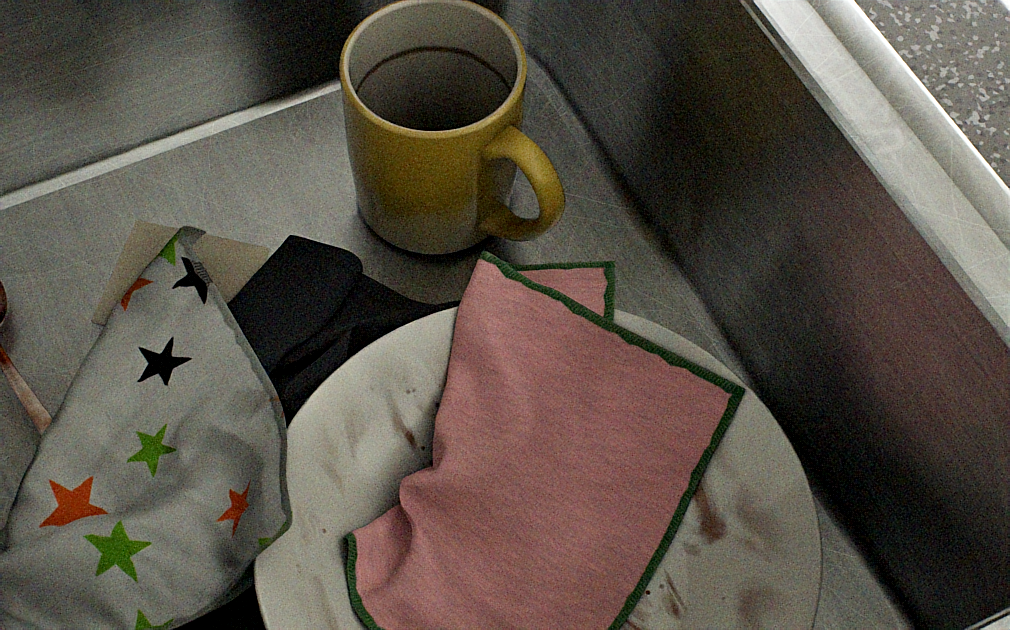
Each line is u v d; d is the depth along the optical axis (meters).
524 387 0.751
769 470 0.732
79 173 0.855
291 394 0.739
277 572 0.699
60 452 0.749
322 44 0.871
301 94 0.886
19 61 0.791
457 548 0.737
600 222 0.848
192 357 0.778
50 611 0.715
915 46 0.687
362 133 0.772
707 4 0.724
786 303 0.747
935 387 0.663
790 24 0.689
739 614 0.711
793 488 0.722
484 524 0.736
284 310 0.798
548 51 0.885
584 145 0.873
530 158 0.761
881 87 0.672
